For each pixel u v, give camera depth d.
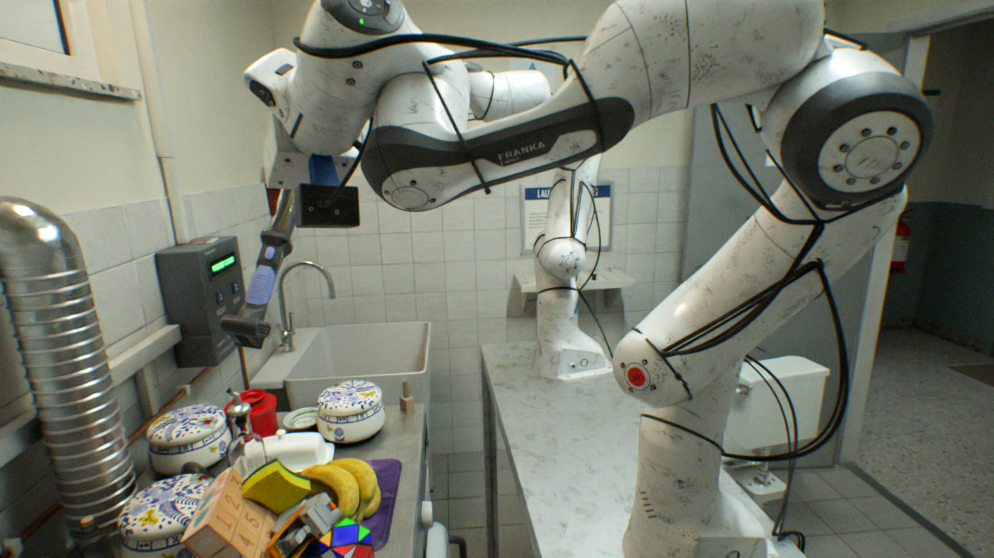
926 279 4.293
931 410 3.072
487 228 2.478
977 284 3.879
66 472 0.796
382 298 2.524
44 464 0.867
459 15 2.241
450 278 2.526
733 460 2.041
